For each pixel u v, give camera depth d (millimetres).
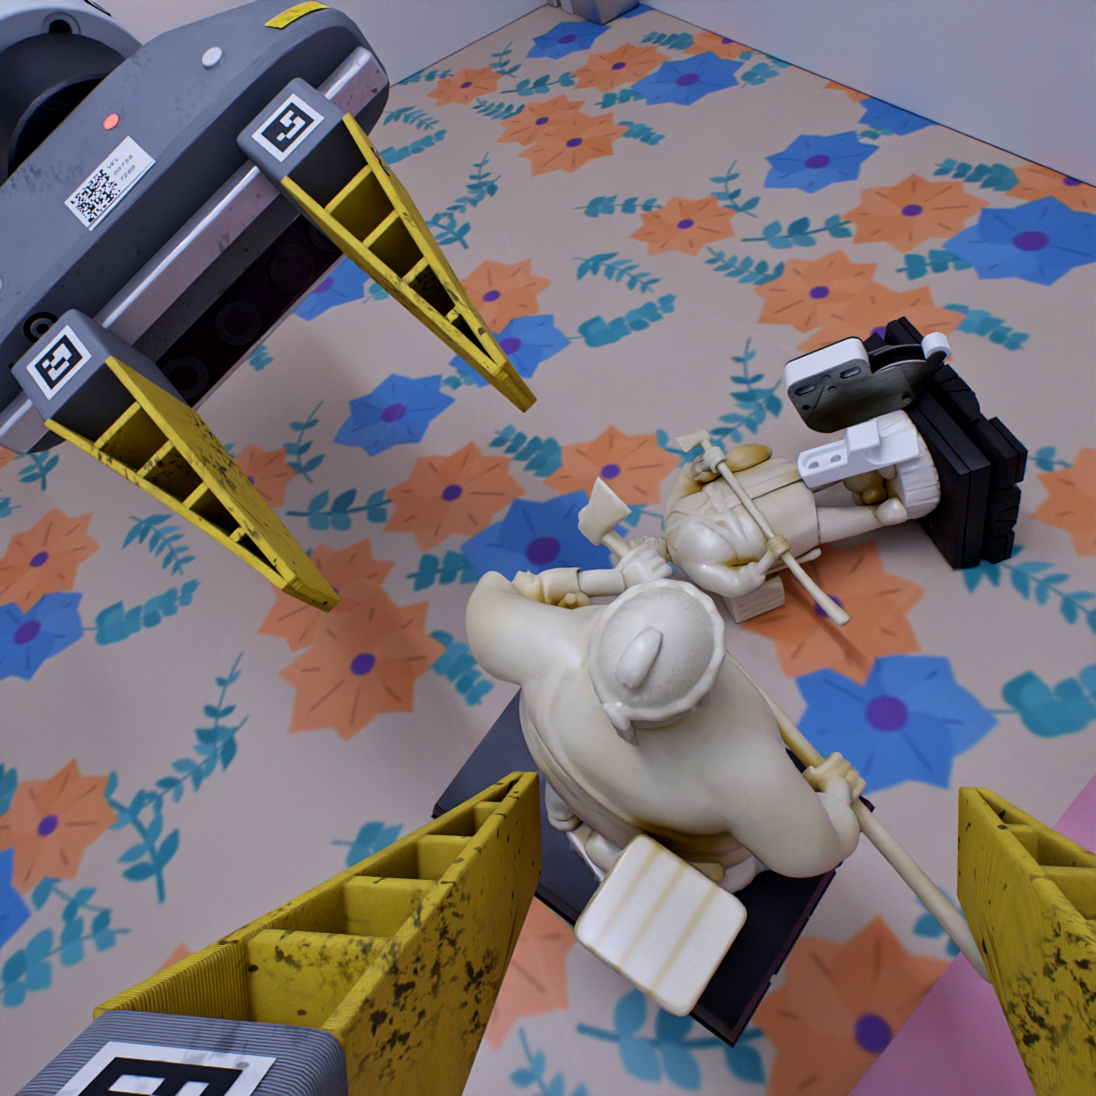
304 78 233
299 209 237
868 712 337
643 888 122
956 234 479
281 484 493
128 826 387
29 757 423
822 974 290
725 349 470
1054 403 399
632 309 508
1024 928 105
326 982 91
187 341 308
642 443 445
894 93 556
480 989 114
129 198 226
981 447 325
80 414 221
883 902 298
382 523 457
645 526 414
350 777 375
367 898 105
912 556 371
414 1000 91
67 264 226
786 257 502
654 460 437
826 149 552
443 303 207
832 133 561
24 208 237
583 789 125
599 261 542
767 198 538
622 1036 293
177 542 486
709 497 361
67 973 354
